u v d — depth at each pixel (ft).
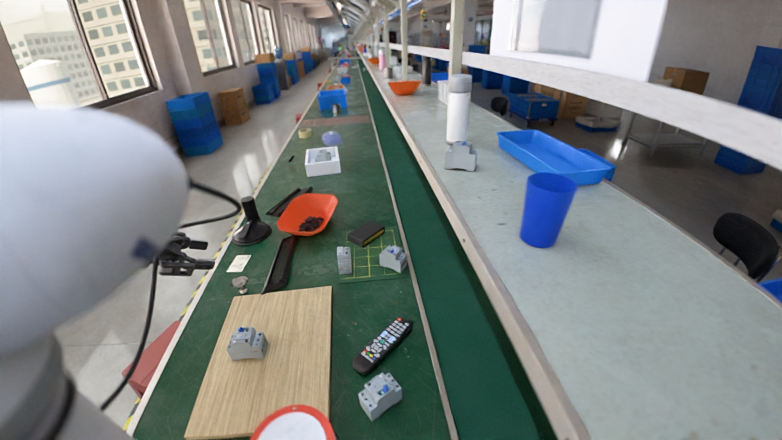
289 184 5.188
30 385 0.394
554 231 1.568
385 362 2.301
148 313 1.206
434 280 3.052
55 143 0.368
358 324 2.623
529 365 1.123
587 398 0.939
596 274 1.441
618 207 1.980
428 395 2.064
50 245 0.348
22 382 0.381
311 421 1.260
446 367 2.241
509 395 2.026
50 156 0.356
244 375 2.167
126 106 11.164
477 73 31.678
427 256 3.382
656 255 1.533
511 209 2.010
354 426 1.904
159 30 13.293
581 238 1.700
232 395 2.033
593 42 1.593
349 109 10.298
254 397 2.023
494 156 2.862
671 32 25.861
